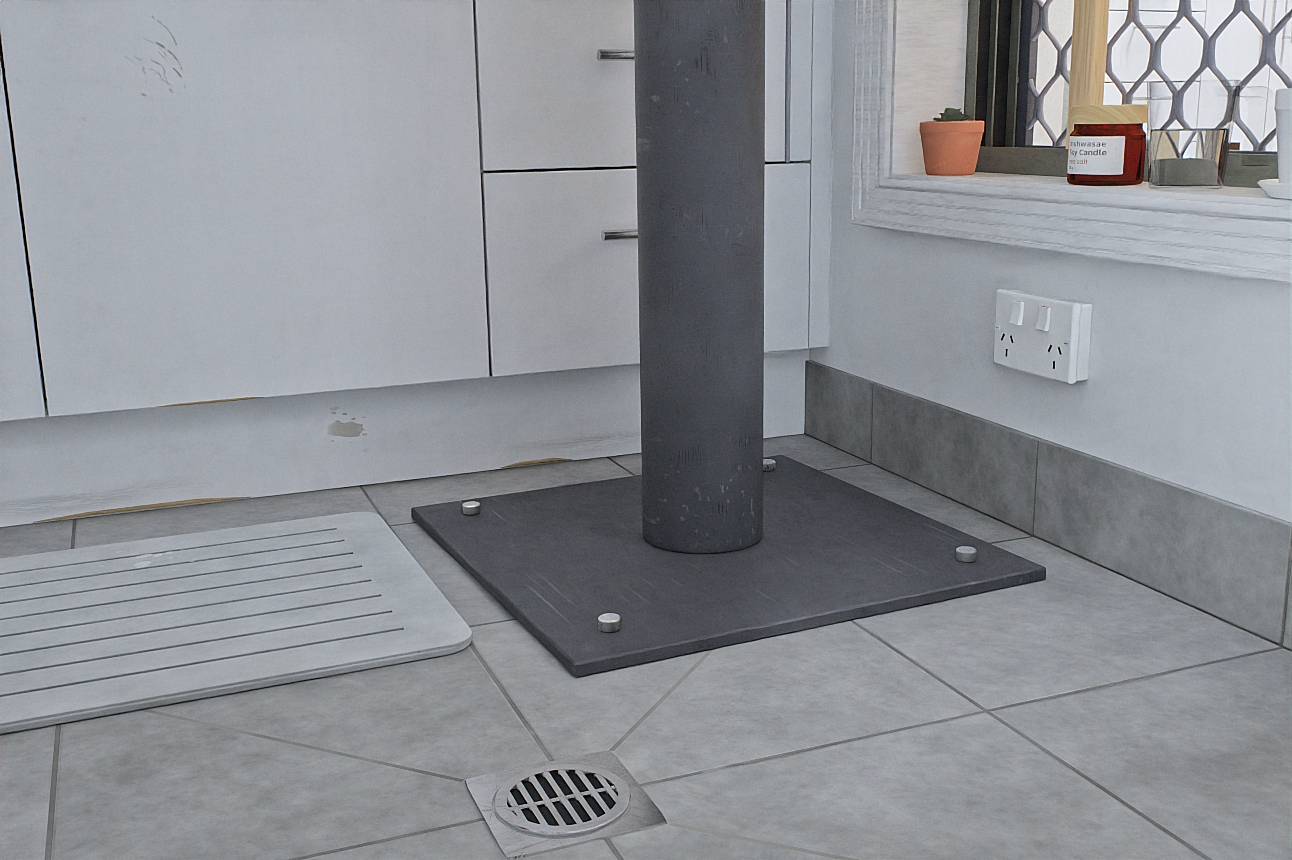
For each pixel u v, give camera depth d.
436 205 1.410
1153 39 1.295
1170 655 0.999
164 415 1.399
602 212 1.482
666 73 1.115
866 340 1.548
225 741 0.886
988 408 1.340
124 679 0.965
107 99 1.269
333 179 1.364
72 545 1.301
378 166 1.379
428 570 1.213
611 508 1.352
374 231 1.391
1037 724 0.891
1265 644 1.017
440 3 1.367
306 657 0.999
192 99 1.298
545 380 1.552
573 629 1.036
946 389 1.406
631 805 0.795
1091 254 1.148
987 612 1.090
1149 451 1.132
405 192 1.395
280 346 1.380
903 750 0.858
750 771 0.834
